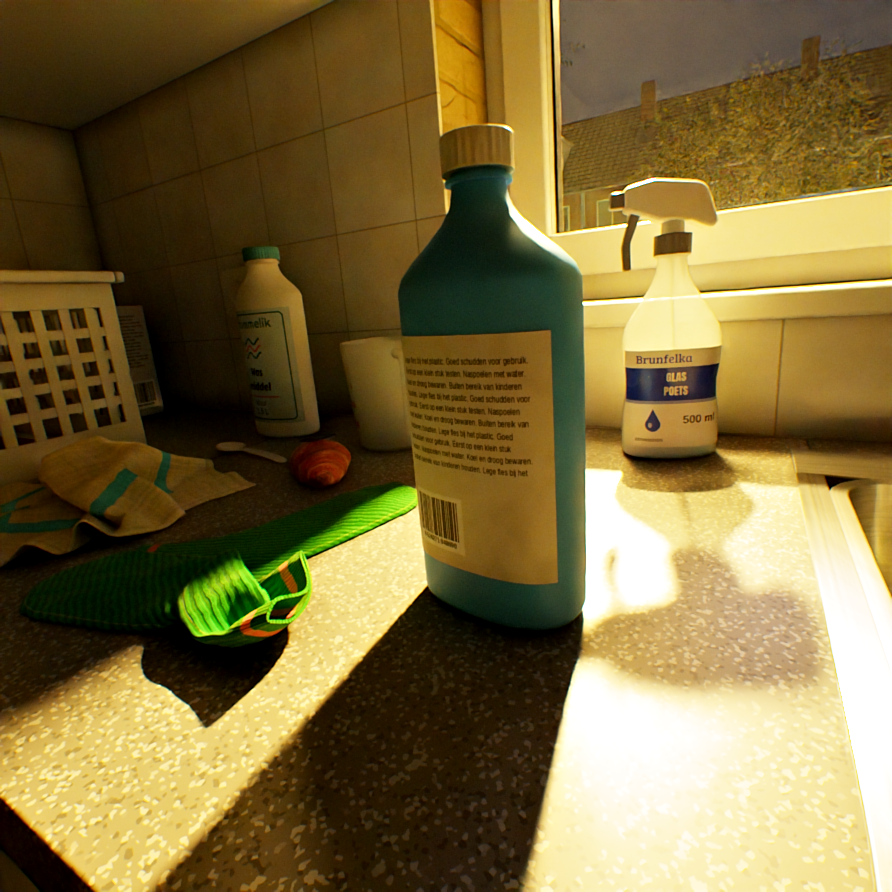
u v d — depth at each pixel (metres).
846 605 0.268
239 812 0.186
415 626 0.287
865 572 0.296
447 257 0.244
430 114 0.680
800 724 0.203
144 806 0.191
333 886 0.159
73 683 0.262
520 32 0.714
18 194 1.010
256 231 0.889
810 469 0.459
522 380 0.235
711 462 0.507
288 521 0.439
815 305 0.515
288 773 0.200
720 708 0.214
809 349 0.538
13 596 0.356
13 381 0.909
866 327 0.510
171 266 1.029
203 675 0.261
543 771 0.192
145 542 0.429
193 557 0.377
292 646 0.278
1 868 0.416
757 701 0.216
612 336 0.635
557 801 0.180
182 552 0.396
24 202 1.019
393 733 0.216
